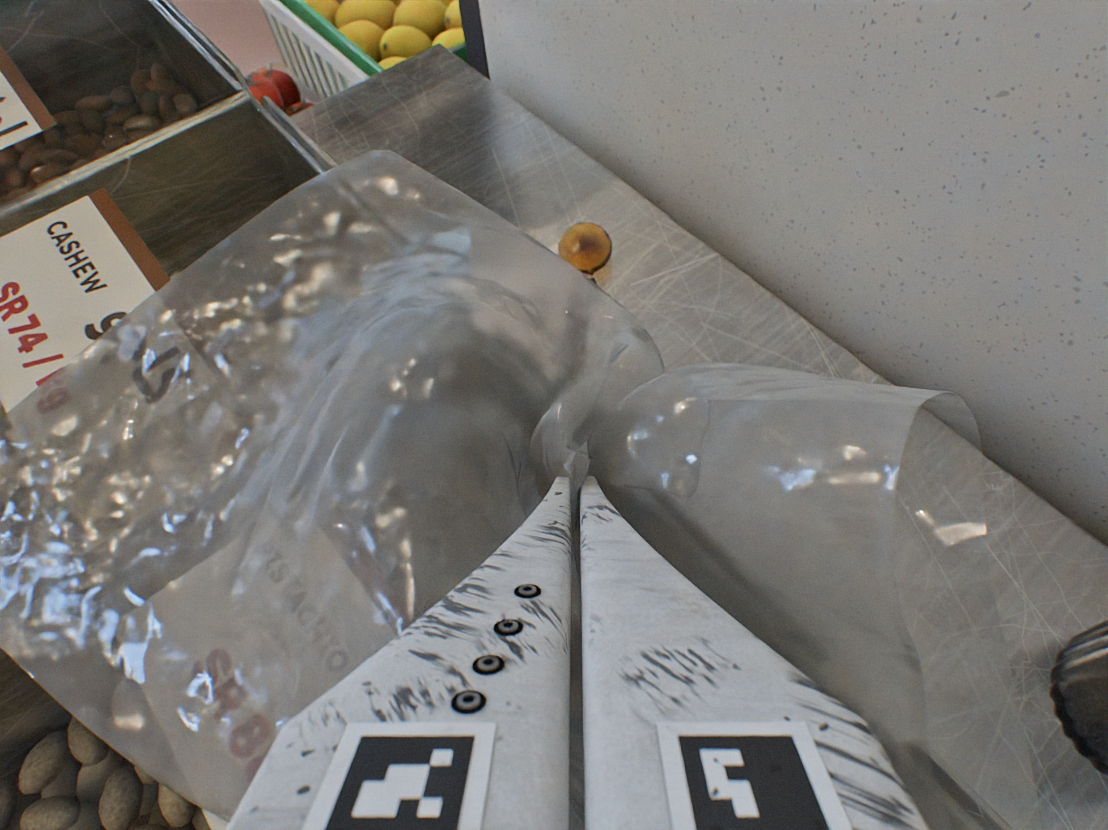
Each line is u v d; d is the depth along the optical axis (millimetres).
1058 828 267
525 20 478
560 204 448
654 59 402
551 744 83
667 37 384
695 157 424
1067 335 303
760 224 414
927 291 347
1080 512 353
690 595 114
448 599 114
